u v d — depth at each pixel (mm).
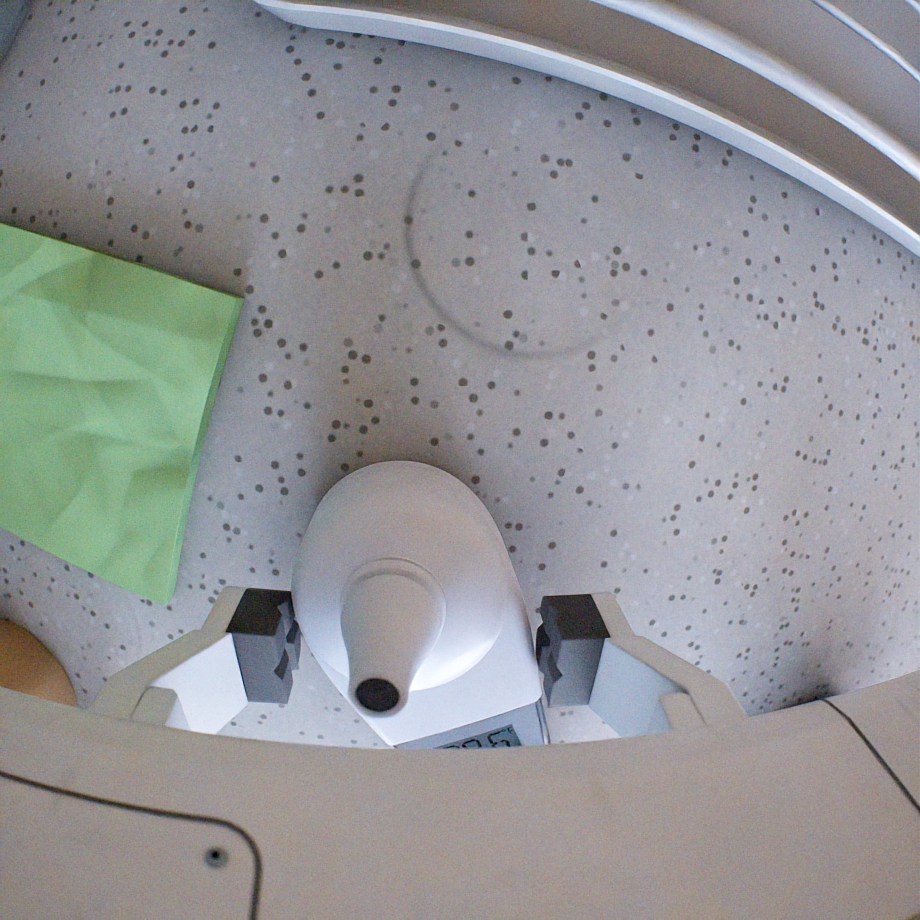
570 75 90
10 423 100
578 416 119
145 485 108
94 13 79
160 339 100
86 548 110
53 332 96
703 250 111
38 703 53
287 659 97
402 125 98
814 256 113
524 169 103
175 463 107
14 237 88
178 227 99
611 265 110
